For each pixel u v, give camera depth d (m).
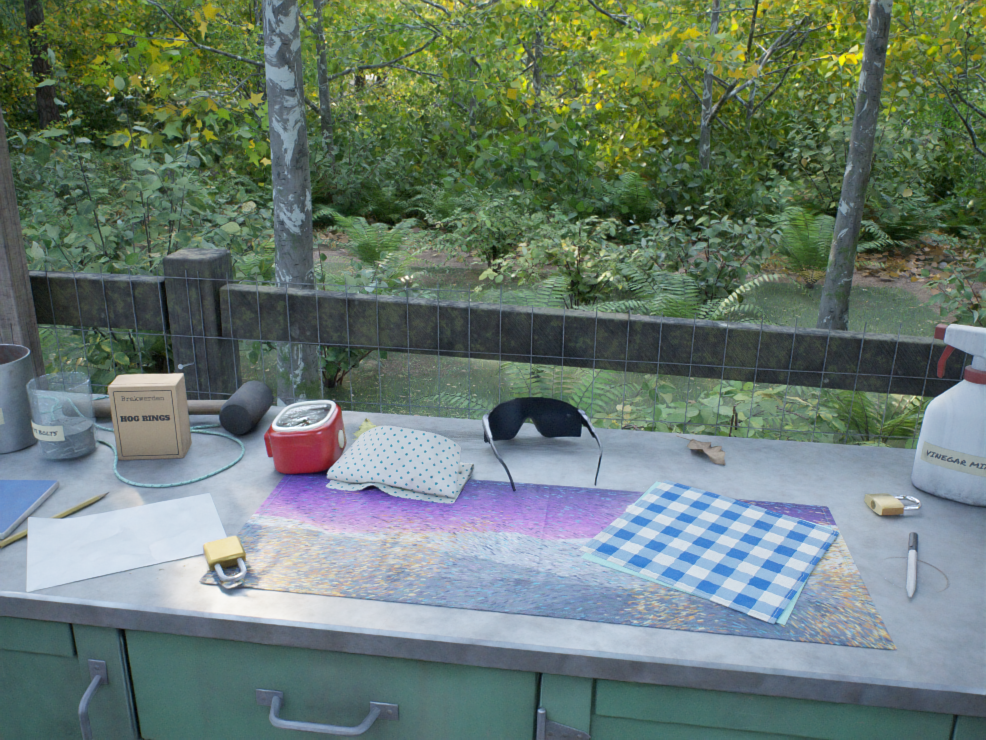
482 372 4.108
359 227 5.843
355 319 1.417
